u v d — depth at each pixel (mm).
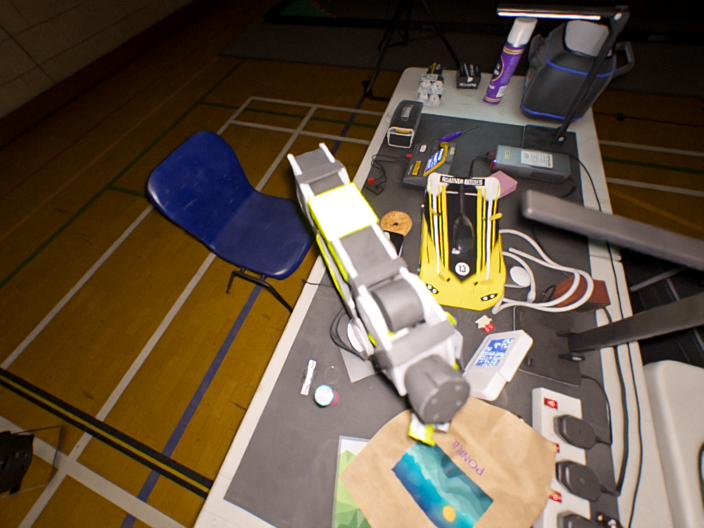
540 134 841
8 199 2047
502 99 985
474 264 529
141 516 1016
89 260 1680
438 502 420
